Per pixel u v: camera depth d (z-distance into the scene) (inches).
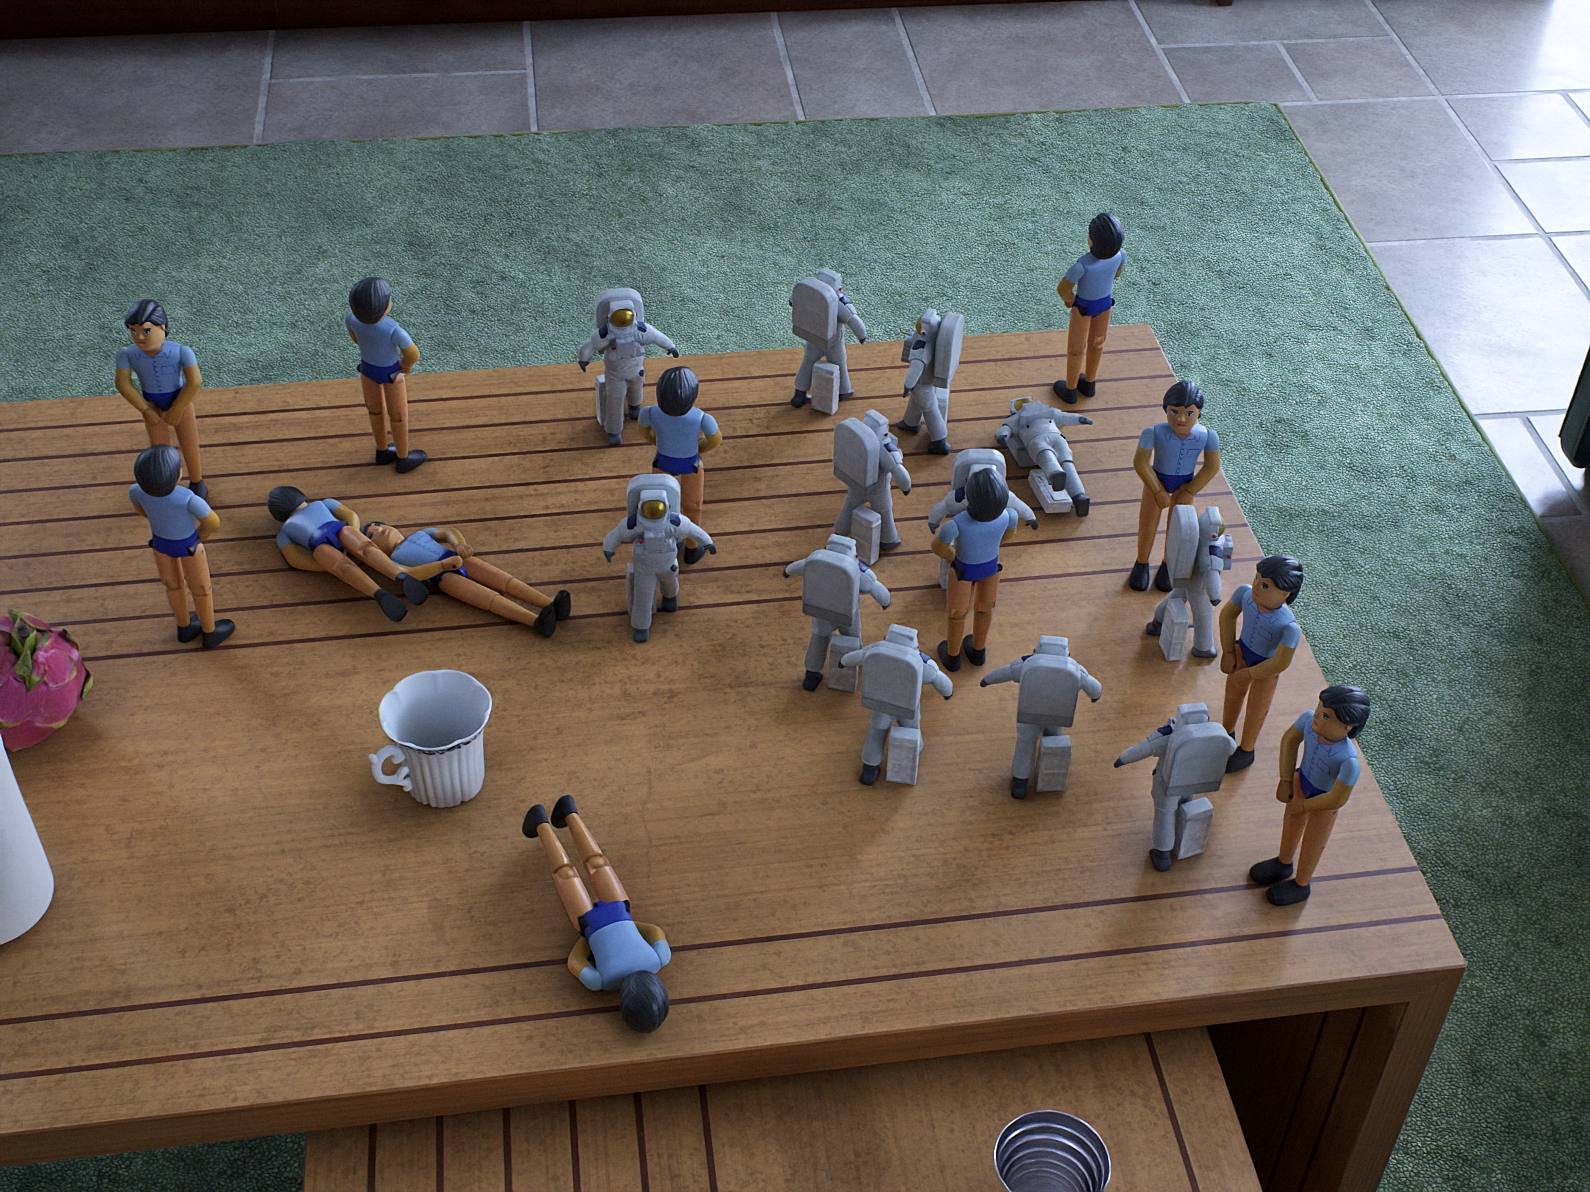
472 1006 41.12
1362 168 96.54
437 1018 40.88
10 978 41.32
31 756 45.88
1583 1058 58.34
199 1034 40.43
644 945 41.26
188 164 93.21
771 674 48.50
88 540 51.43
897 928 42.90
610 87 100.41
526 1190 39.82
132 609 49.58
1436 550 75.20
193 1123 39.31
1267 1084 52.28
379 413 52.97
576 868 43.88
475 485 53.49
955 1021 41.17
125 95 98.47
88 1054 40.01
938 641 49.52
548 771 45.97
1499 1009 59.56
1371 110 100.78
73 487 52.98
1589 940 61.62
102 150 93.46
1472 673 70.21
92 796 45.03
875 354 58.41
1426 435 80.18
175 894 43.05
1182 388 47.64
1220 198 93.42
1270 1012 42.61
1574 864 63.90
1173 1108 41.63
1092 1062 42.41
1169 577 51.10
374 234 88.92
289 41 103.06
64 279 85.70
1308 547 74.89
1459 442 79.98
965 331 84.66
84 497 52.69
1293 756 41.96
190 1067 39.85
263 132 96.23
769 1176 40.20
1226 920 43.30
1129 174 94.61
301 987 41.35
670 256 88.24
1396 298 87.60
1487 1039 58.85
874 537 50.99
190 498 45.62
